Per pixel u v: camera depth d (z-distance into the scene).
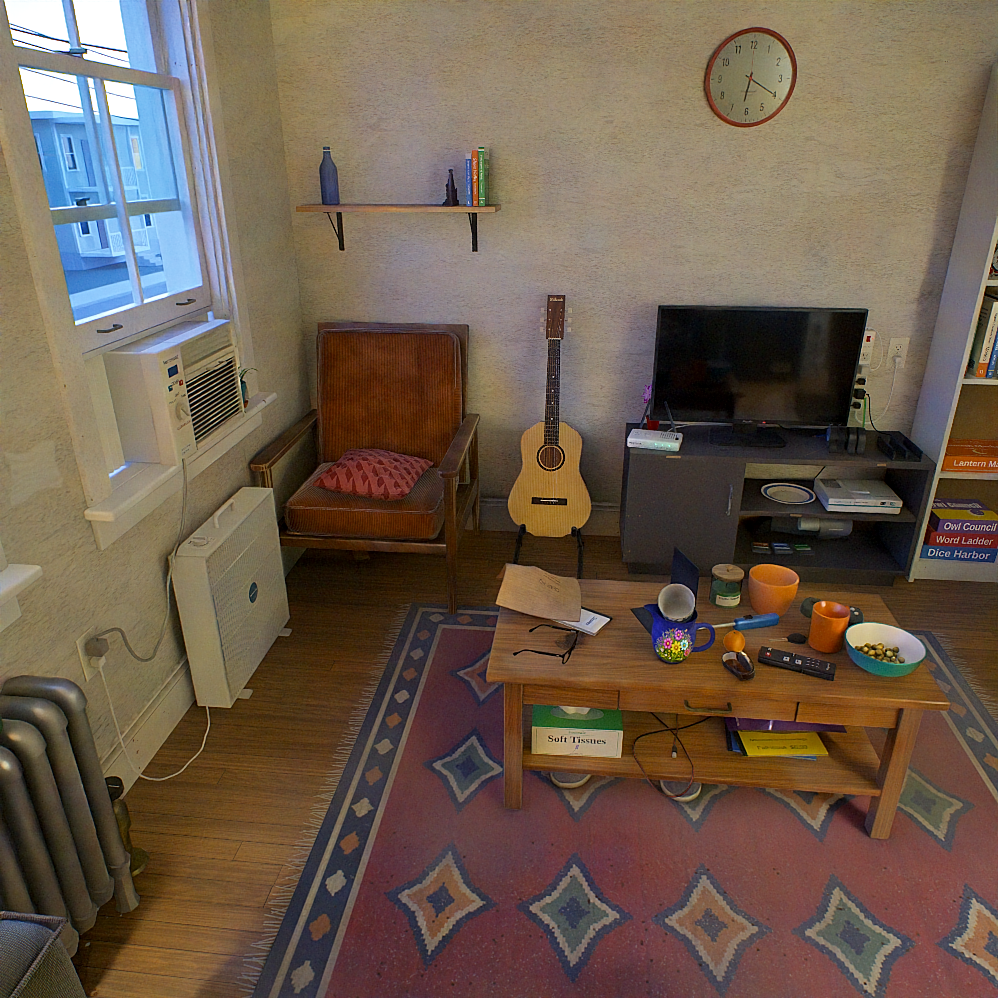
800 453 2.788
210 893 1.715
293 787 2.008
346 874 1.755
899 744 1.726
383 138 2.820
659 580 2.997
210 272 2.429
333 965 1.555
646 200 2.808
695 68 2.623
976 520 2.875
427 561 3.143
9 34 1.474
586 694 1.779
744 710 1.747
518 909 1.672
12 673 1.584
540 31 2.629
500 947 1.591
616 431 3.175
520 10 2.610
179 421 2.040
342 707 2.303
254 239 2.648
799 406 2.853
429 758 2.098
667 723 2.011
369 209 2.744
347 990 1.508
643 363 3.050
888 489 2.891
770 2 2.524
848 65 2.571
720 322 2.762
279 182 2.839
